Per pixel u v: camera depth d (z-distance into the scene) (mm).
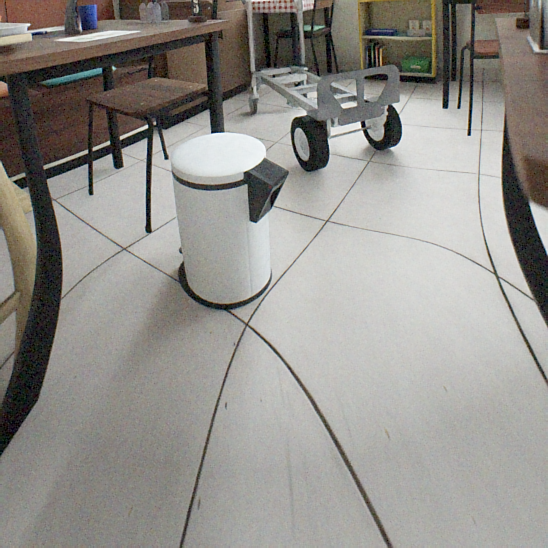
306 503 662
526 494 712
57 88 1636
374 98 1732
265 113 2413
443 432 719
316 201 1372
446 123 1974
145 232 1211
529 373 807
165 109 1344
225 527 658
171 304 871
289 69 2542
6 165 1401
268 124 2218
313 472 674
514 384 787
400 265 944
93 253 1070
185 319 830
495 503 697
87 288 942
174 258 1063
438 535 668
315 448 685
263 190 828
